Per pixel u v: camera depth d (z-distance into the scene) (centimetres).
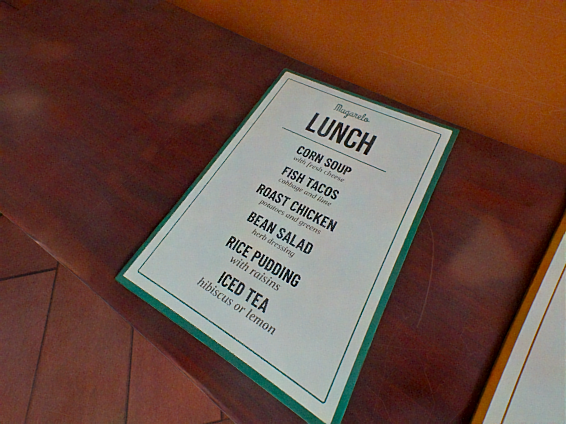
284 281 32.3
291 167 38.9
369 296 31.2
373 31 44.7
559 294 30.6
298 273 32.6
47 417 51.2
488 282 31.7
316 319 30.4
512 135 43.0
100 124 44.6
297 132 41.5
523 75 38.5
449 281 31.9
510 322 30.0
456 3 37.9
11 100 47.5
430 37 41.3
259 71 48.1
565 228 33.5
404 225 34.5
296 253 33.6
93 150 42.4
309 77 46.3
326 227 34.8
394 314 30.7
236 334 30.2
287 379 28.2
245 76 47.7
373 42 45.6
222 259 33.8
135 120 44.6
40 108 46.5
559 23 34.4
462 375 28.2
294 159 39.5
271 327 30.3
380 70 47.5
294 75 46.6
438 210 35.6
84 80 48.9
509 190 36.3
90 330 56.7
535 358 28.2
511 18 36.1
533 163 37.8
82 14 56.8
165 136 43.0
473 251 33.2
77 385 52.9
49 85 48.7
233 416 27.7
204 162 40.6
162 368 53.1
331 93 44.4
